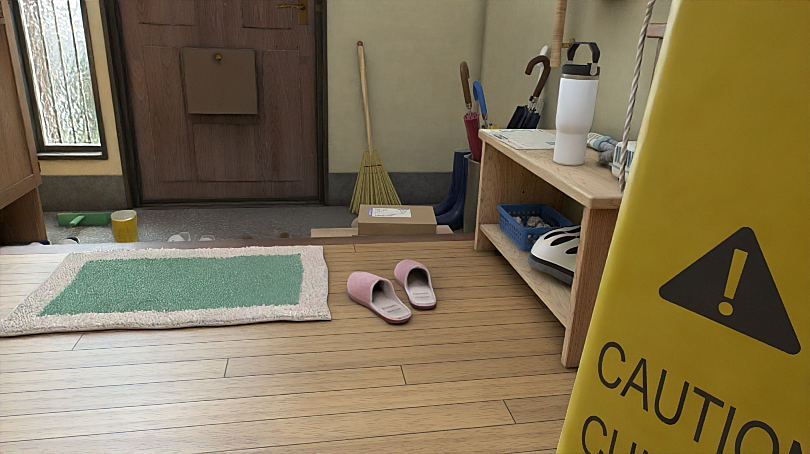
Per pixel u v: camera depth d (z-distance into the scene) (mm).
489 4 2675
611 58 1630
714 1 230
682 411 262
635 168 270
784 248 219
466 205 2215
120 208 2741
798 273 216
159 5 2542
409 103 2826
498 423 1089
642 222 269
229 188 2881
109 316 1408
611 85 1633
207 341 1328
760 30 217
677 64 246
